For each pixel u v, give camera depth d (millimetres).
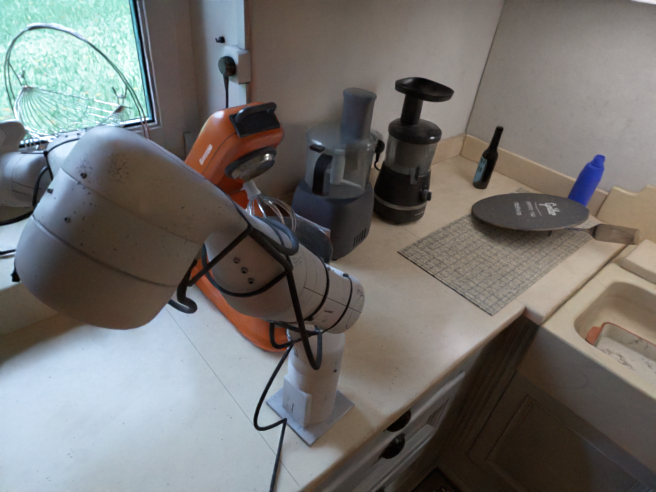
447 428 1458
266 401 830
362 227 1201
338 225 1116
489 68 1609
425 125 1245
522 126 1590
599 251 1326
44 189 539
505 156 1658
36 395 814
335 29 1093
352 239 1178
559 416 1172
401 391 879
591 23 1321
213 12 1041
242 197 983
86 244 223
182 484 708
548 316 1115
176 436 771
